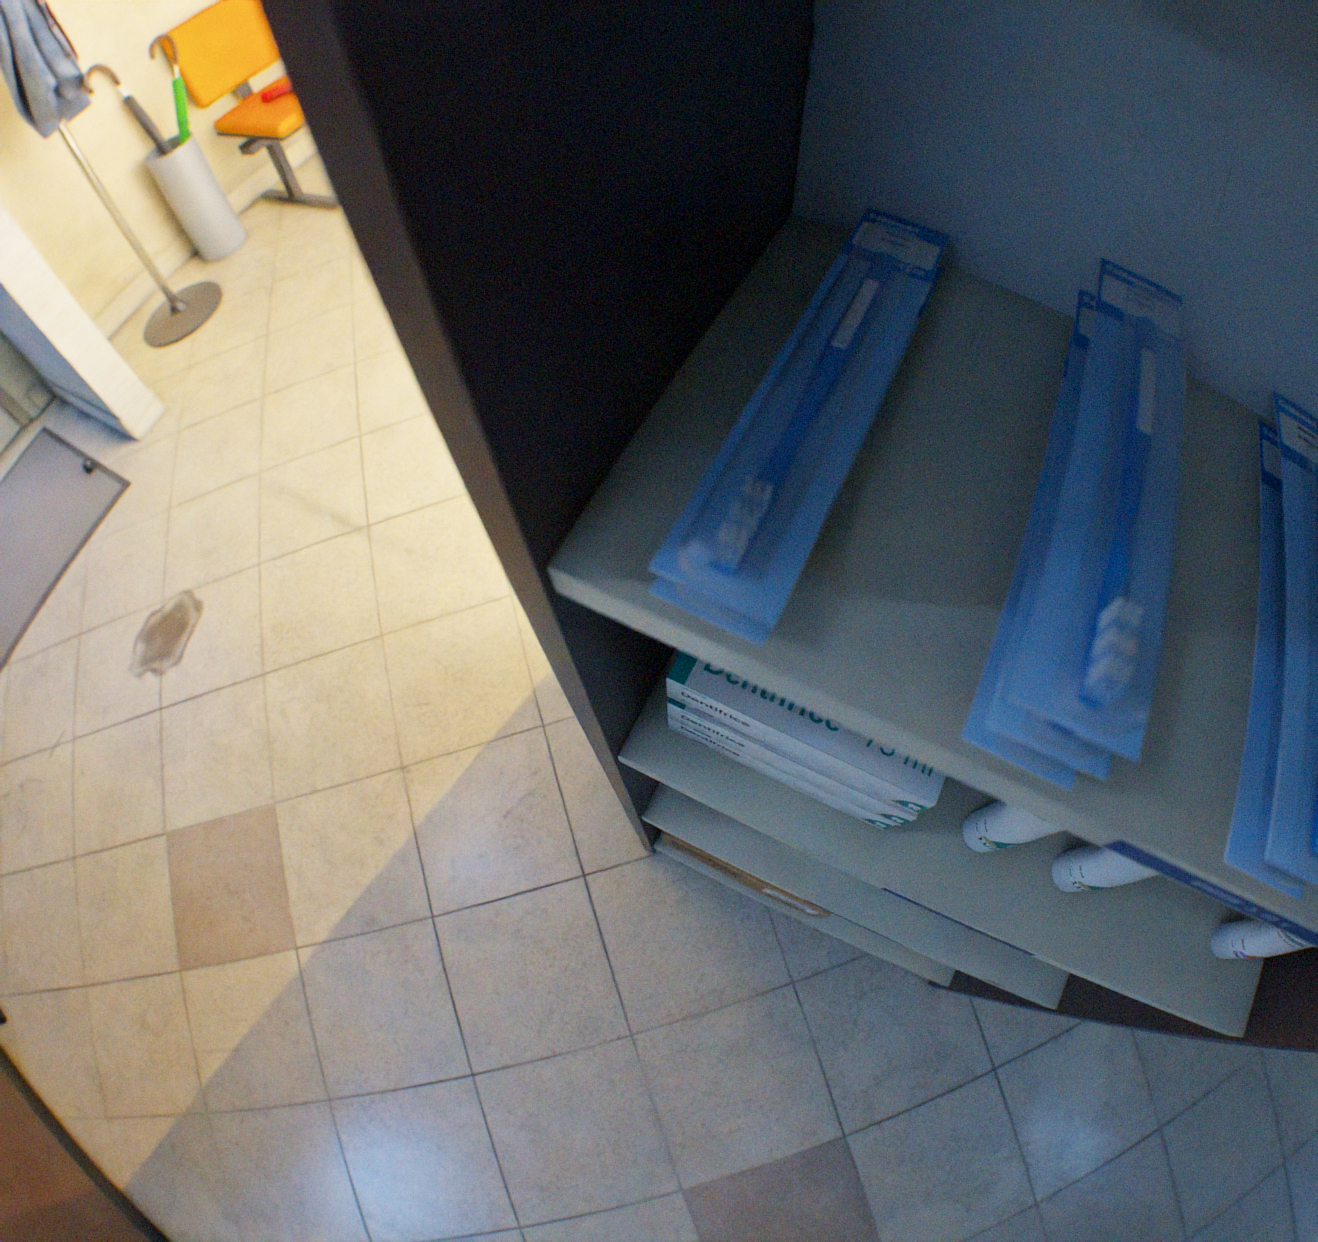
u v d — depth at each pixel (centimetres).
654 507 23.9
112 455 171.3
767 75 20.8
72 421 180.8
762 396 23.1
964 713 20.2
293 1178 95.5
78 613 148.6
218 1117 99.9
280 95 181.2
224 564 151.1
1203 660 20.3
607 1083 103.4
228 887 119.3
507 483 18.3
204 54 162.6
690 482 24.2
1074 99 19.2
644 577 22.7
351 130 9.0
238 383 177.9
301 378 175.8
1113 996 56.0
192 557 152.7
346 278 194.4
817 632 21.6
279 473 161.5
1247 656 20.2
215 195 189.9
